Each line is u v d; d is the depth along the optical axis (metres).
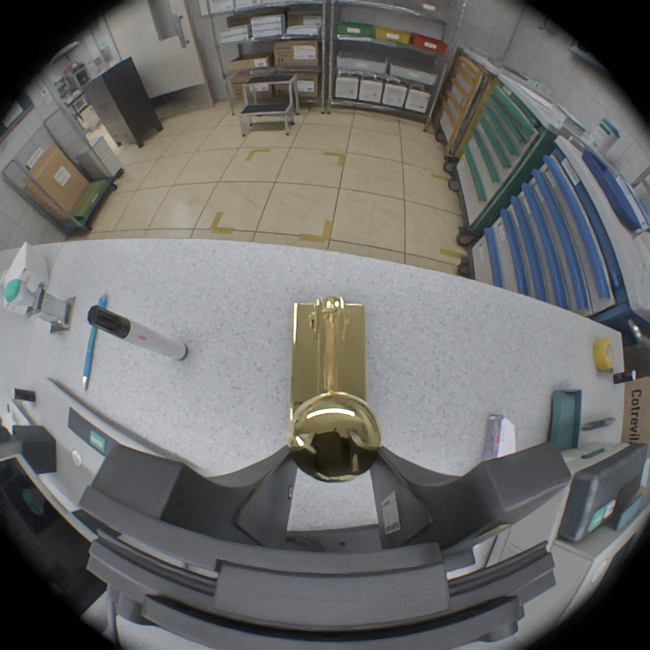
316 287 0.268
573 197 0.399
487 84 0.721
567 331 0.260
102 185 1.326
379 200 1.413
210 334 0.253
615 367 0.242
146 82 1.283
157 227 1.361
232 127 1.679
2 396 0.200
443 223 1.382
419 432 0.228
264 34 0.943
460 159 1.228
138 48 0.816
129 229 1.367
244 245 0.282
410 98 1.451
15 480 0.067
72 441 0.186
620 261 0.267
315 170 1.482
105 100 1.001
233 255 0.279
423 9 0.677
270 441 0.225
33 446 0.136
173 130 1.740
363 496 0.210
